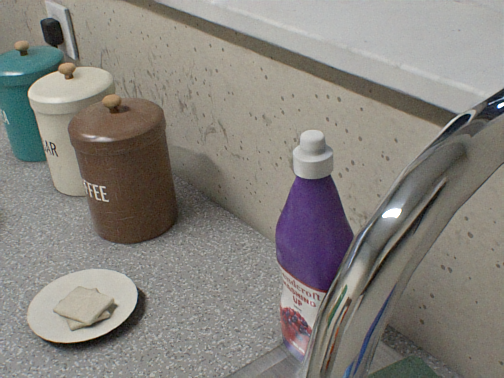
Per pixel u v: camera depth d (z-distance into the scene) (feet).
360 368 0.744
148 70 2.994
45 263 2.597
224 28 2.356
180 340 2.181
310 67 2.045
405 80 1.651
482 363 1.909
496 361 1.858
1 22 4.675
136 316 2.297
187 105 2.810
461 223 1.771
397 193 0.732
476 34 1.769
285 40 1.985
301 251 1.781
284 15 2.037
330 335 0.737
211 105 2.642
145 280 2.457
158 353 2.140
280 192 2.464
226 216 2.760
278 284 2.373
